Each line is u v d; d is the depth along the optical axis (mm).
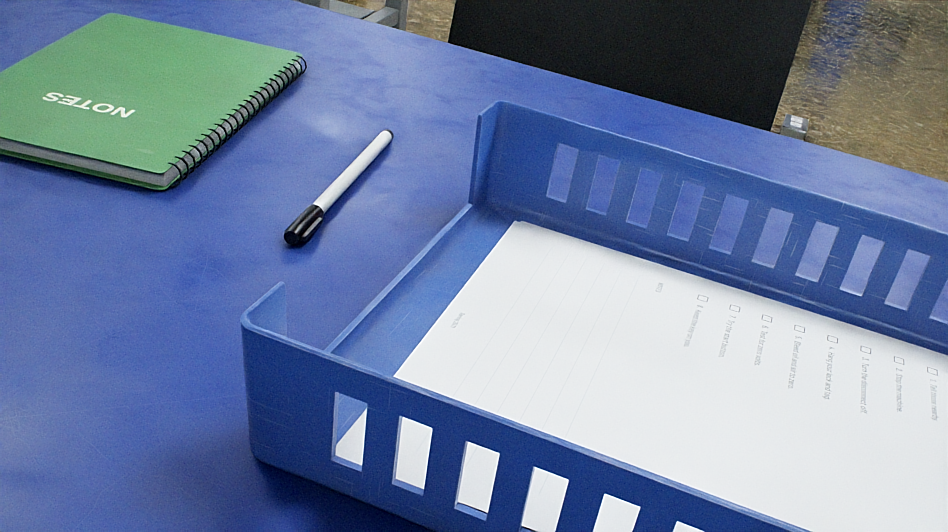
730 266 521
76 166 512
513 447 304
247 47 667
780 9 1083
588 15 1147
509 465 308
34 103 544
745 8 1094
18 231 455
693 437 399
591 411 402
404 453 362
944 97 3465
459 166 594
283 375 324
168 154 519
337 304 449
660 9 1126
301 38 733
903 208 655
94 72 592
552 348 436
